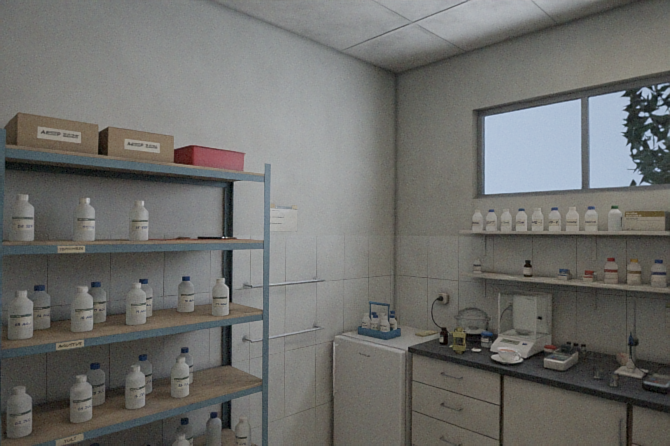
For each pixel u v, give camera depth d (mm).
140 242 1754
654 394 1773
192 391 2009
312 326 2865
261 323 2595
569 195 2547
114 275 2038
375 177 3299
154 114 2171
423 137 3280
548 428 1989
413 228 3329
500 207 2845
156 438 2162
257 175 2137
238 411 2483
